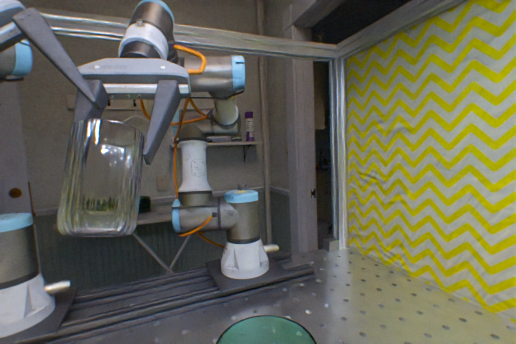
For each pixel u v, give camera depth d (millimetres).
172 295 656
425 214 645
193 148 673
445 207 600
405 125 675
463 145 556
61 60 264
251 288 644
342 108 861
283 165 2027
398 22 628
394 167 715
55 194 1727
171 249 2011
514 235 490
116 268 1887
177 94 328
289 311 568
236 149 2141
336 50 831
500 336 466
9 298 486
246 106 2145
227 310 583
